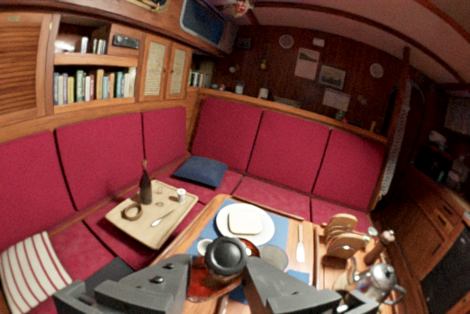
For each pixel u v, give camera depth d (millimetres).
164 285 71
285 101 1514
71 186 636
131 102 987
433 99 953
